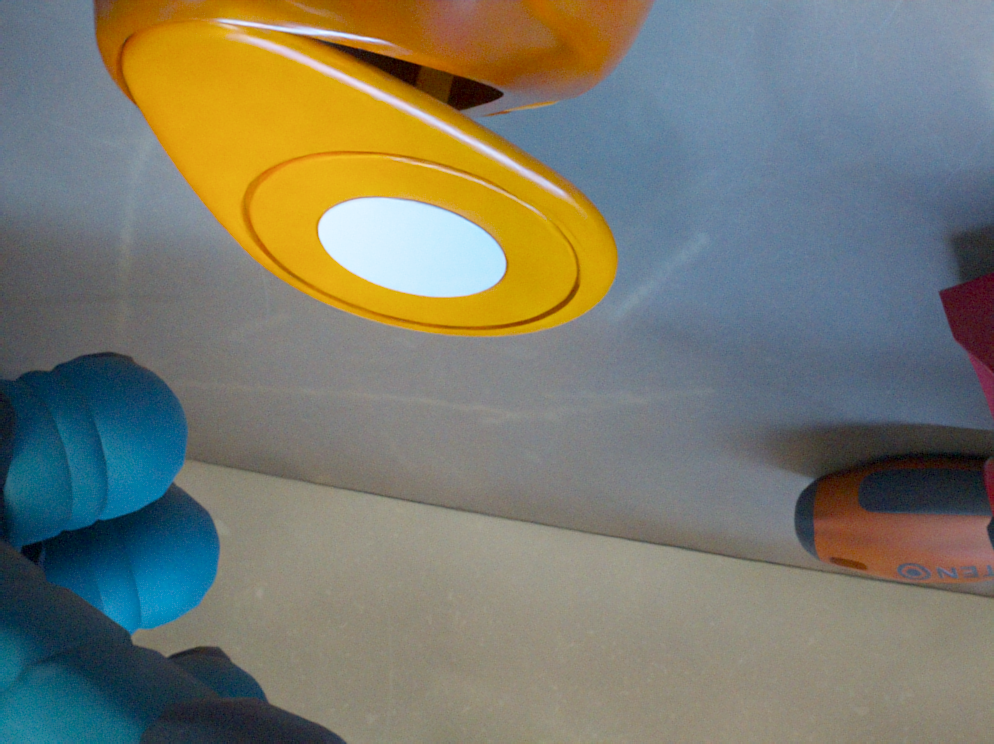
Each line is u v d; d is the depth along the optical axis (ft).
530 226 0.740
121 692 0.255
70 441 0.400
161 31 0.662
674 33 0.967
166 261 1.273
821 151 1.018
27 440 0.394
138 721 0.250
